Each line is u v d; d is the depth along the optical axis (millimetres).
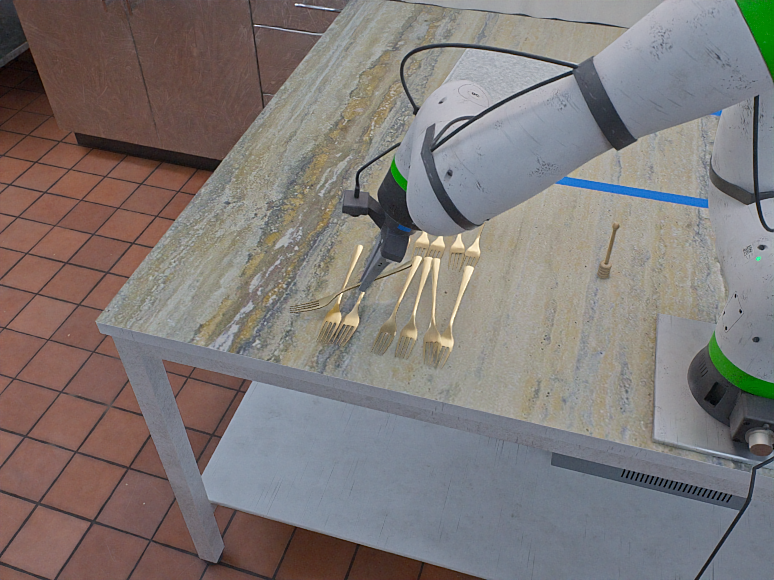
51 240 2587
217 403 2069
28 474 1906
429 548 1510
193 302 1171
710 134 1522
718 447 960
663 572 1472
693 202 1355
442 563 1487
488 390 1041
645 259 1242
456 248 1258
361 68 1735
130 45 2516
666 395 1021
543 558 1494
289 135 1525
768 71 643
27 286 2418
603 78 700
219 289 1192
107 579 1704
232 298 1177
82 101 2763
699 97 669
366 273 1105
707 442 965
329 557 1740
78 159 2952
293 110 1598
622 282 1201
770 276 861
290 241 1279
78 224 2651
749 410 919
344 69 1732
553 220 1318
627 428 994
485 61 1750
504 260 1241
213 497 1596
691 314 1148
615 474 1605
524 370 1067
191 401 2074
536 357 1085
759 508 1572
